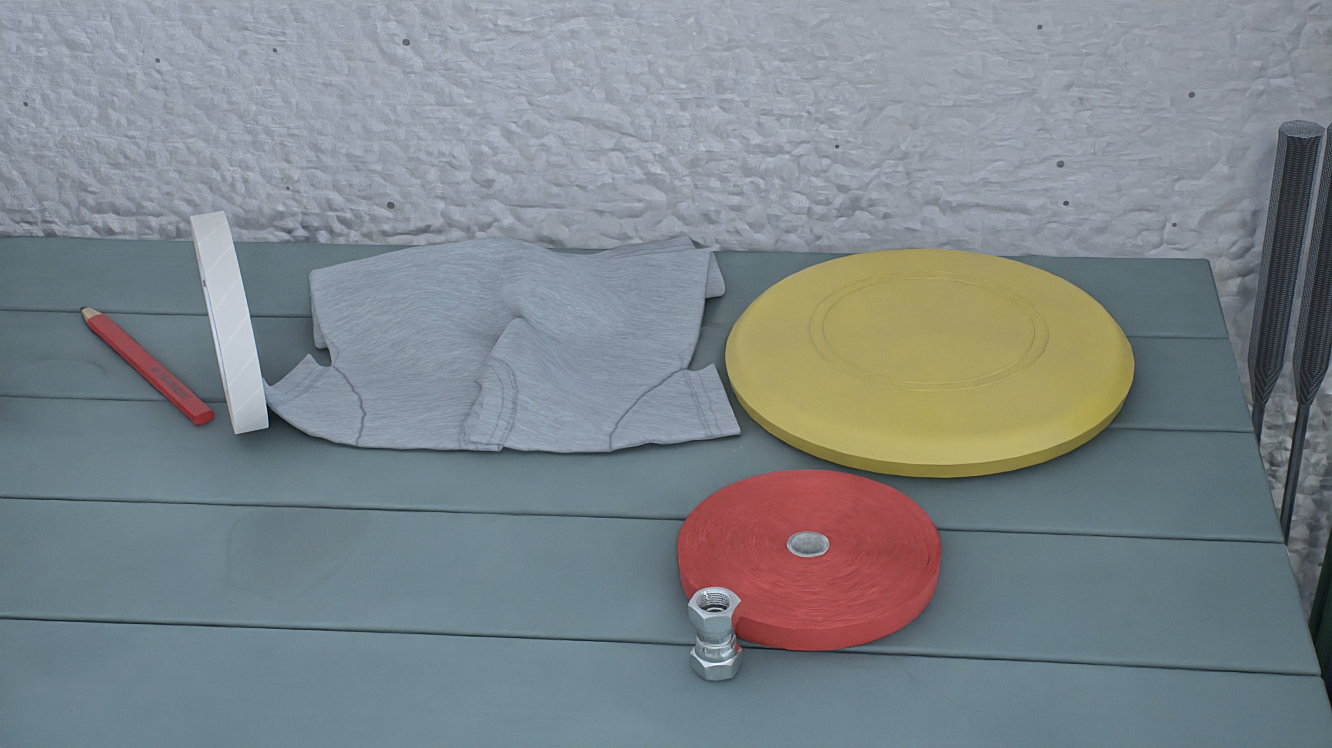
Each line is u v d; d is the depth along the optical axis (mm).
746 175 1341
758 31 1282
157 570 1003
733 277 1249
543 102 1329
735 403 1118
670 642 938
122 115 1375
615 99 1321
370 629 956
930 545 967
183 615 970
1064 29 1260
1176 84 1271
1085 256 1344
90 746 890
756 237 1366
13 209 1427
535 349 1137
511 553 1002
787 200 1347
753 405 1089
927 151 1315
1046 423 1045
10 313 1247
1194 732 867
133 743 890
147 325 1226
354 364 1165
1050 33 1262
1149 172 1307
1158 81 1272
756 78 1301
